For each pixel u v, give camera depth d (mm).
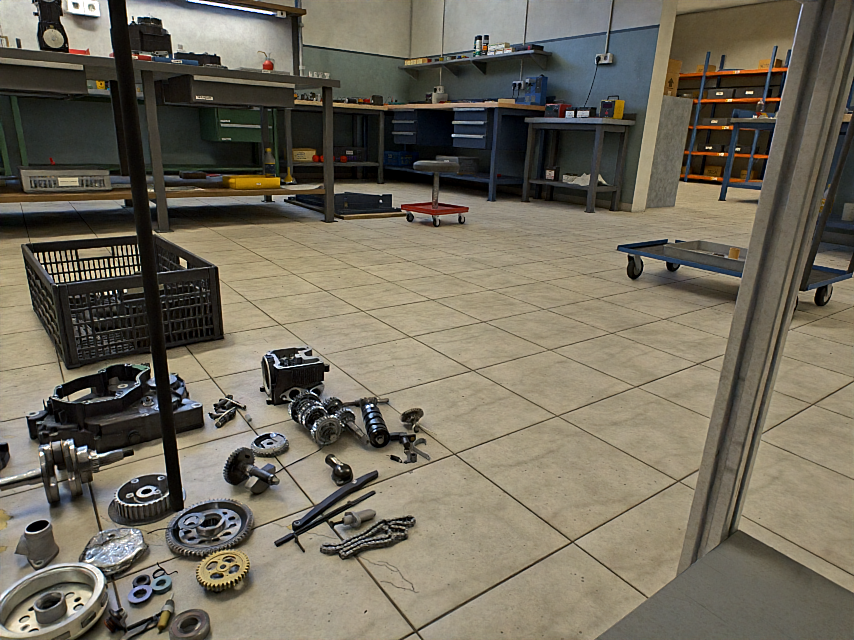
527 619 737
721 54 9131
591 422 1259
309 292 2164
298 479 1010
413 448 1115
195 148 6133
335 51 6743
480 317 1954
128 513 886
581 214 4773
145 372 1216
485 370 1514
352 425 1137
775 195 467
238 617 721
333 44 6706
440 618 735
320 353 1581
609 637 442
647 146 4926
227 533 869
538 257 2978
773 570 519
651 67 4688
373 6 6865
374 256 2834
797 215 456
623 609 759
